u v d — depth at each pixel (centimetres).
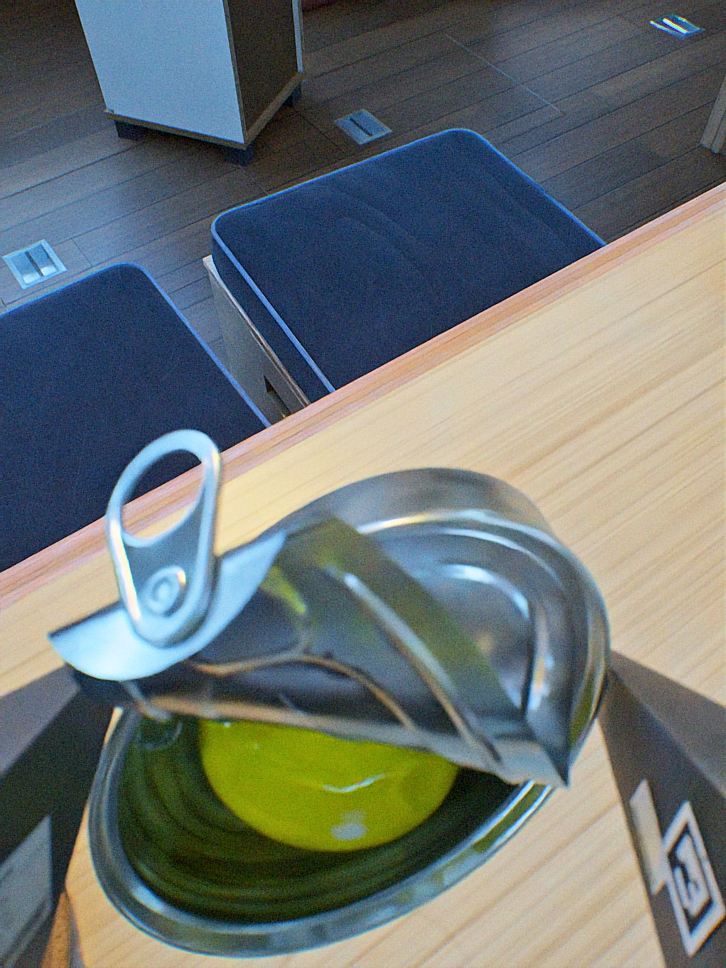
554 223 81.1
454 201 82.3
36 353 71.2
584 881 20.3
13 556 59.8
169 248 144.4
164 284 139.1
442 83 174.5
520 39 185.1
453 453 27.9
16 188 154.9
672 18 192.4
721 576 25.1
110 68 149.5
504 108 168.9
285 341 74.6
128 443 65.2
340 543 8.2
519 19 190.4
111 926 19.8
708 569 25.3
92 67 179.7
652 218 148.3
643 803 10.3
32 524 61.1
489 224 80.3
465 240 78.8
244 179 155.7
